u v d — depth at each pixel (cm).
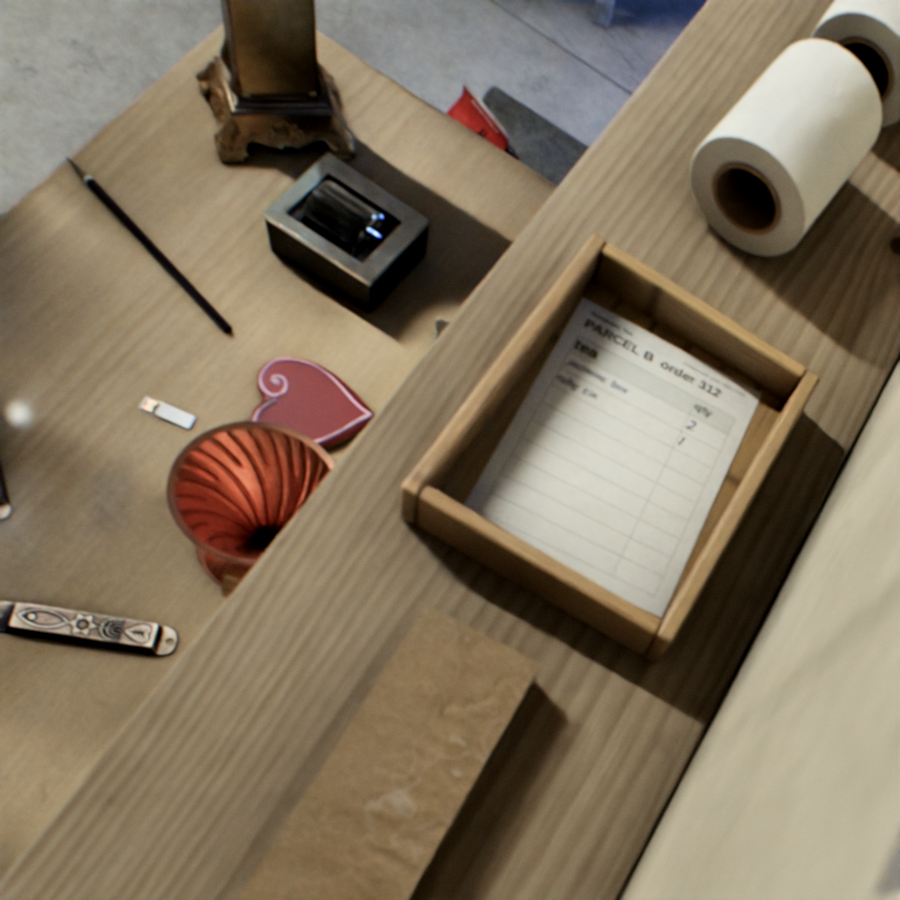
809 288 60.7
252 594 45.0
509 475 50.0
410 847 42.2
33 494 82.2
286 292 94.4
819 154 55.7
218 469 81.4
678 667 50.7
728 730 44.2
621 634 48.9
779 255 60.7
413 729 43.6
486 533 46.3
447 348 51.7
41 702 78.1
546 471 50.7
